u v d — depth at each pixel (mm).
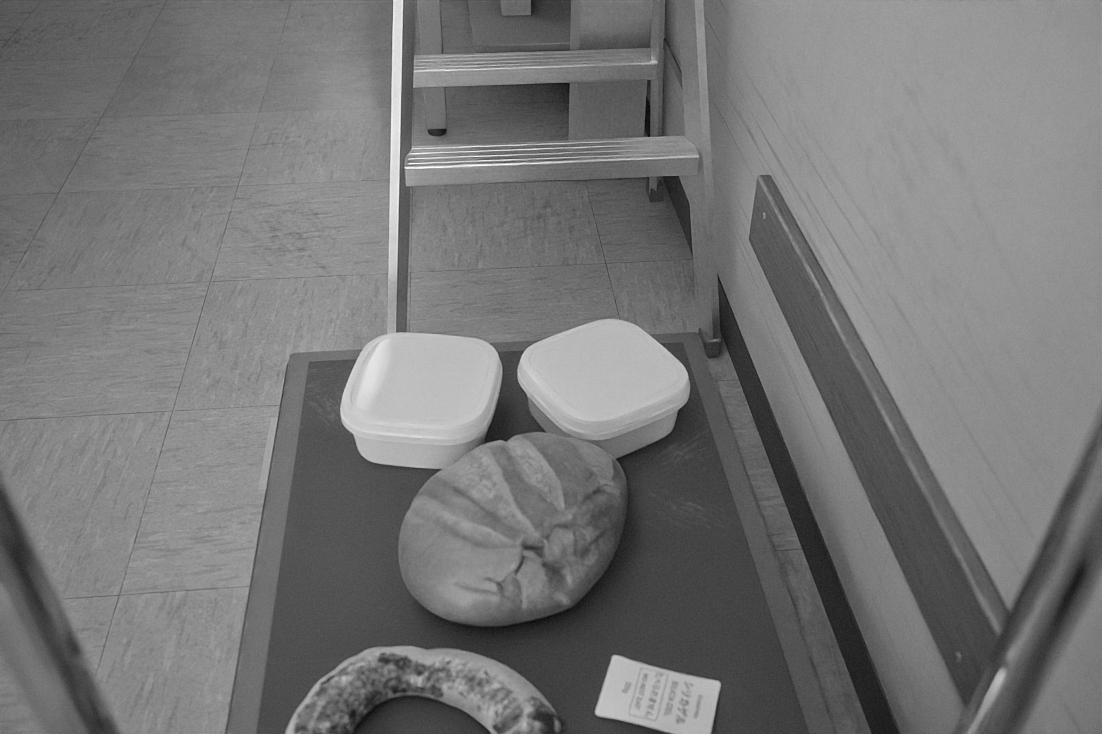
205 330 1504
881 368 935
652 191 1787
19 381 1411
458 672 808
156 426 1341
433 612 861
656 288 1595
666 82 1813
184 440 1320
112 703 1021
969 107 750
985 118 729
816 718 818
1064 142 635
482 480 893
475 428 994
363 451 1030
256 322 1520
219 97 2134
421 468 1034
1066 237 639
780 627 887
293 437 1071
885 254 913
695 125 1338
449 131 2016
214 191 1826
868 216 947
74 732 401
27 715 1011
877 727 982
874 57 914
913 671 901
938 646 807
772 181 1216
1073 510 386
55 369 1432
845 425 982
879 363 939
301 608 897
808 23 1078
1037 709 701
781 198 1184
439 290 1588
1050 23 644
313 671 847
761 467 1287
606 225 1741
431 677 812
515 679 802
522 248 1683
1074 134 625
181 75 2221
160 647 1073
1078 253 627
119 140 1979
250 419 1353
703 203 1371
